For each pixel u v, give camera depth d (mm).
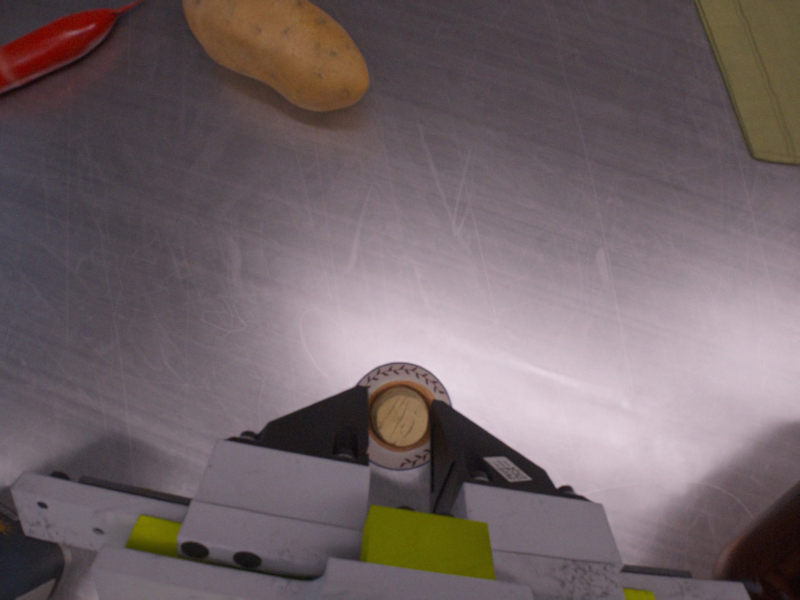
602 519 142
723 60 264
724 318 239
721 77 264
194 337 236
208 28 222
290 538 117
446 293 240
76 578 214
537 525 136
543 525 136
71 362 233
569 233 246
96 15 254
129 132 256
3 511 211
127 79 262
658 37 269
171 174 251
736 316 239
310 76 223
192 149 254
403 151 254
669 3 273
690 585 139
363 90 225
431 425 201
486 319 238
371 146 255
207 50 235
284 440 148
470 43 266
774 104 259
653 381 233
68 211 248
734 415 230
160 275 241
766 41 267
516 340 236
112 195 249
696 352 236
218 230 246
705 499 223
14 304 238
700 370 234
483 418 230
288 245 245
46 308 238
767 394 232
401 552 109
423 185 251
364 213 248
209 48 232
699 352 236
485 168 253
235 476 129
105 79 262
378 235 246
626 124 258
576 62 265
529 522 136
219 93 260
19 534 202
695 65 265
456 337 237
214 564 117
